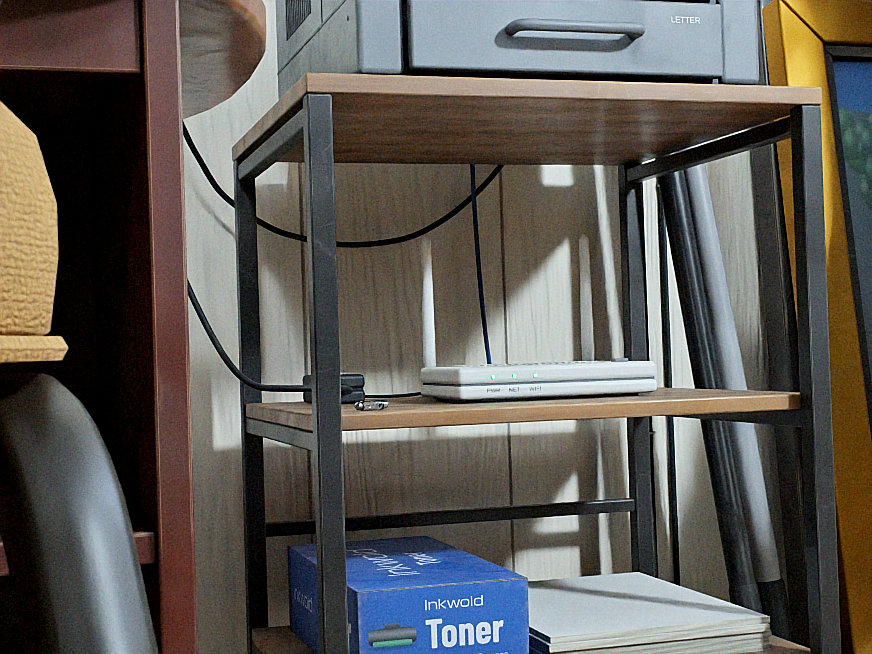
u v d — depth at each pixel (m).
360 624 1.116
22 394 0.290
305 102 1.080
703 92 1.173
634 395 1.282
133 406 0.785
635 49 1.167
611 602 1.330
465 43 1.122
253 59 0.855
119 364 0.881
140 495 0.755
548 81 1.132
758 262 1.688
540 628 1.217
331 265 1.076
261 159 1.287
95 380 1.100
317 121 1.075
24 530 0.266
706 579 1.656
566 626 1.222
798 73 1.581
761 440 1.683
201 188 1.492
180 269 0.674
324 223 1.075
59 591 0.262
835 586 1.199
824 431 1.200
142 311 0.715
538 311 1.602
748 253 1.684
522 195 1.600
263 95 1.514
